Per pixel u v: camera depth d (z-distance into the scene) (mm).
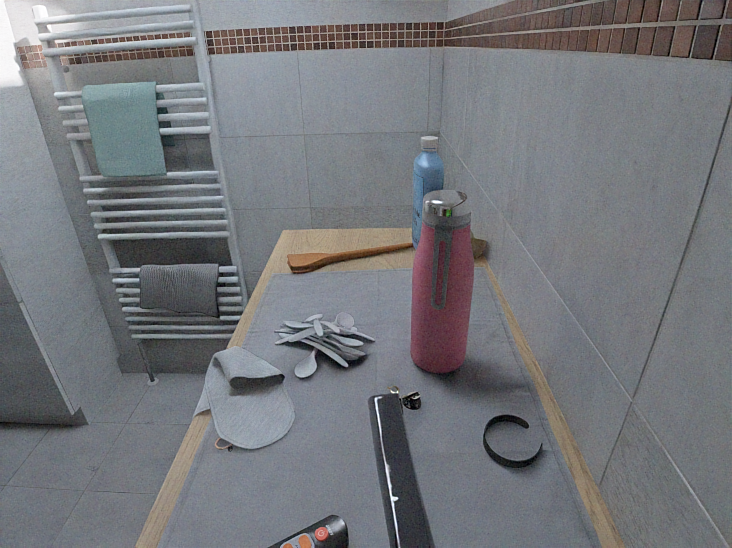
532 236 575
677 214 287
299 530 369
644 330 327
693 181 270
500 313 661
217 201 1422
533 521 369
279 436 460
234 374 510
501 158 712
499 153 723
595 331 406
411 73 1312
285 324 593
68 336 1530
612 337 375
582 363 434
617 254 366
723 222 246
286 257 855
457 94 1082
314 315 657
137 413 1684
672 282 294
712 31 245
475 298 701
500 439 451
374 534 365
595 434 405
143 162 1342
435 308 491
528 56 568
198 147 1427
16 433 1587
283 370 558
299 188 1490
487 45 777
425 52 1283
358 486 407
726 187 242
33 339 1371
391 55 1289
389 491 380
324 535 345
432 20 1248
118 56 1295
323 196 1502
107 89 1250
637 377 337
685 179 278
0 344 1385
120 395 1775
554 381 506
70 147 1430
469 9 949
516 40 614
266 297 721
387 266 810
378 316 662
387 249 849
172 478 418
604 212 386
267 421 479
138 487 1389
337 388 526
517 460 427
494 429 463
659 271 308
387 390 521
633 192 339
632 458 341
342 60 1297
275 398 510
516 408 489
